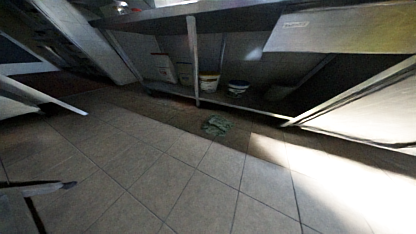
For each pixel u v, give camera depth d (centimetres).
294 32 34.0
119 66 159.8
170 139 71.0
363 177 51.2
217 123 86.9
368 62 44.2
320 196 44.2
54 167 53.3
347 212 39.9
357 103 44.4
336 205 41.7
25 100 89.8
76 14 105.5
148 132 76.6
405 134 47.0
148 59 148.6
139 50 140.4
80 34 113.6
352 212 39.9
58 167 53.4
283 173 52.3
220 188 46.3
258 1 30.4
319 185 47.8
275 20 46.6
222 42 84.6
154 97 132.3
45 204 40.7
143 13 47.2
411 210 40.7
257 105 80.3
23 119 88.5
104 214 38.5
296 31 33.7
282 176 51.0
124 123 85.5
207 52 102.5
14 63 221.7
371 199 43.6
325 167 55.3
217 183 48.0
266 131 79.4
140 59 156.2
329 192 45.5
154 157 59.0
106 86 167.8
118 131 77.1
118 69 160.5
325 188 46.8
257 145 67.5
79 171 51.8
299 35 34.2
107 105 112.0
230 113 101.3
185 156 59.9
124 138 71.2
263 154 61.7
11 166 53.5
